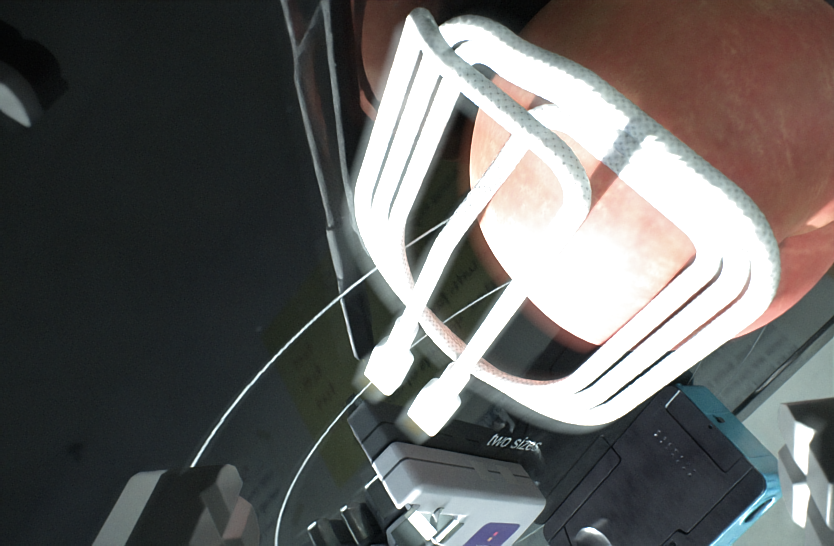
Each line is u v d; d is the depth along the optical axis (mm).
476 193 146
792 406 99
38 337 166
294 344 209
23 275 154
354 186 183
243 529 116
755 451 341
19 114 133
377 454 270
